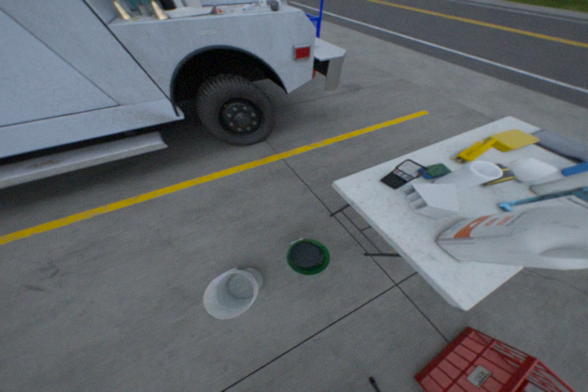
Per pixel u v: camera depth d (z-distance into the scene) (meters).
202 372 0.780
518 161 0.522
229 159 1.551
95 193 1.321
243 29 0.833
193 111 1.982
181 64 0.849
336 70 1.202
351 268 1.041
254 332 0.863
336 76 1.250
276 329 0.871
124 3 0.733
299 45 0.992
